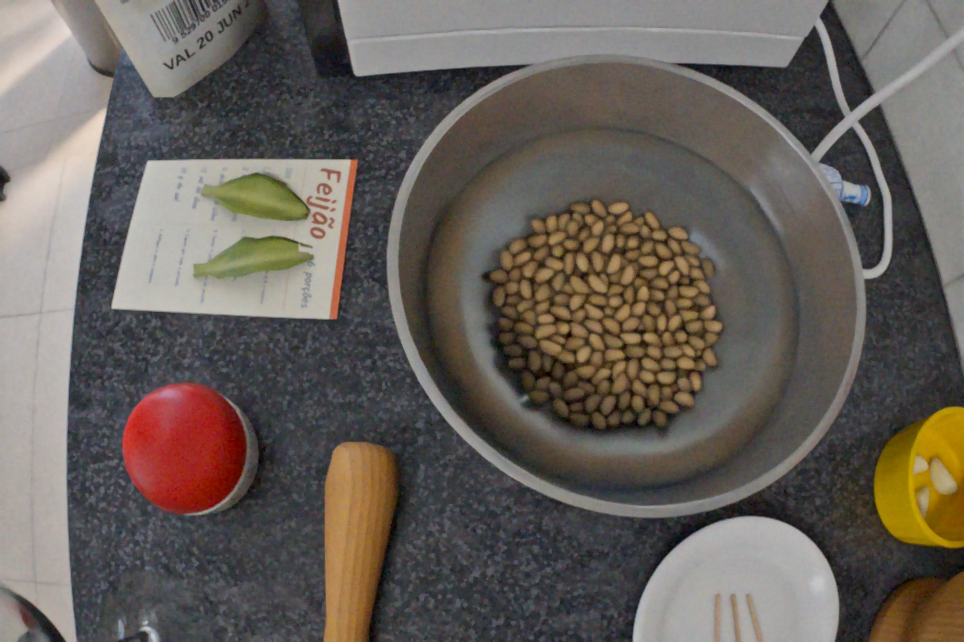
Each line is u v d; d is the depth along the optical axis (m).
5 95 1.492
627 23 0.382
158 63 0.386
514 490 0.347
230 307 0.373
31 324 1.288
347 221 0.391
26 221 1.368
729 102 0.310
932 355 0.377
